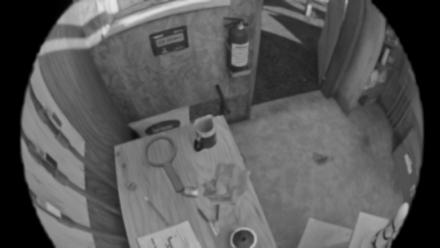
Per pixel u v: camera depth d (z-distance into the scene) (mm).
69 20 479
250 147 1788
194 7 857
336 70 1745
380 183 1511
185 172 746
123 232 765
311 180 1605
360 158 1685
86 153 679
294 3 3821
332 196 1512
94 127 821
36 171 275
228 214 662
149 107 1401
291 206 1498
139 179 729
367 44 1239
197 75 1309
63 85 539
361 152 1719
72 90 624
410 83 1192
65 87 558
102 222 614
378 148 1731
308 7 3179
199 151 767
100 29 760
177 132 838
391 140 1776
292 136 1838
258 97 2099
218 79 1400
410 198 1087
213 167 756
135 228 625
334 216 1412
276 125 1904
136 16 808
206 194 687
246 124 1914
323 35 2185
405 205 415
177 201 687
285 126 1897
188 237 614
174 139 820
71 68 611
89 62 831
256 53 1288
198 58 1193
